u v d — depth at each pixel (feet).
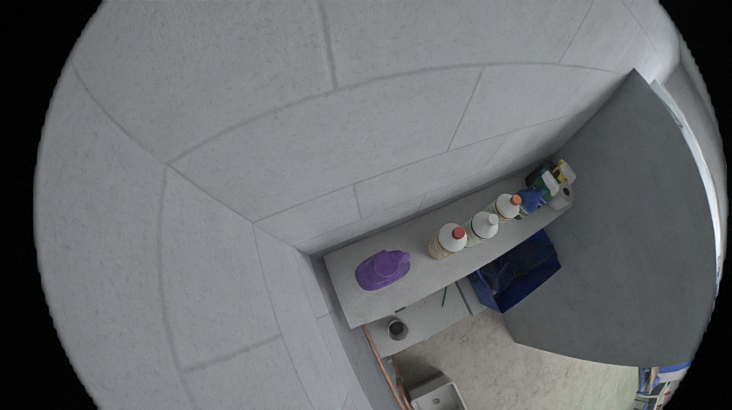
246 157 0.697
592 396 4.208
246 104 0.519
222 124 0.530
